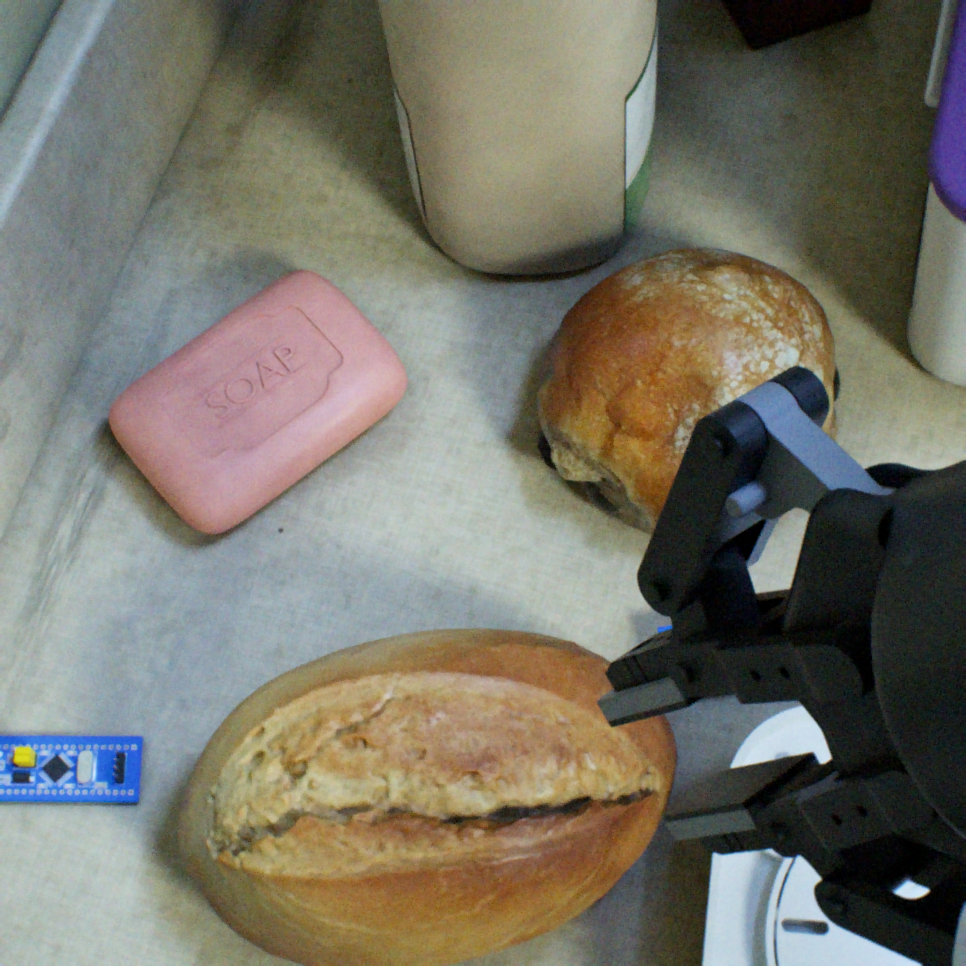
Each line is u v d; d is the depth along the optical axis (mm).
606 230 637
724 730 590
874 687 328
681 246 662
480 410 641
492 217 619
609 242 645
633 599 610
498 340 652
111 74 617
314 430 616
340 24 712
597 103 564
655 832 578
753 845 400
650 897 570
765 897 535
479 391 644
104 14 600
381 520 627
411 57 552
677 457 580
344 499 631
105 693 609
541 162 587
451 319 656
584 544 619
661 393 579
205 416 617
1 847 591
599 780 528
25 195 580
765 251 659
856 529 321
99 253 648
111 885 583
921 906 359
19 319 600
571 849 514
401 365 629
